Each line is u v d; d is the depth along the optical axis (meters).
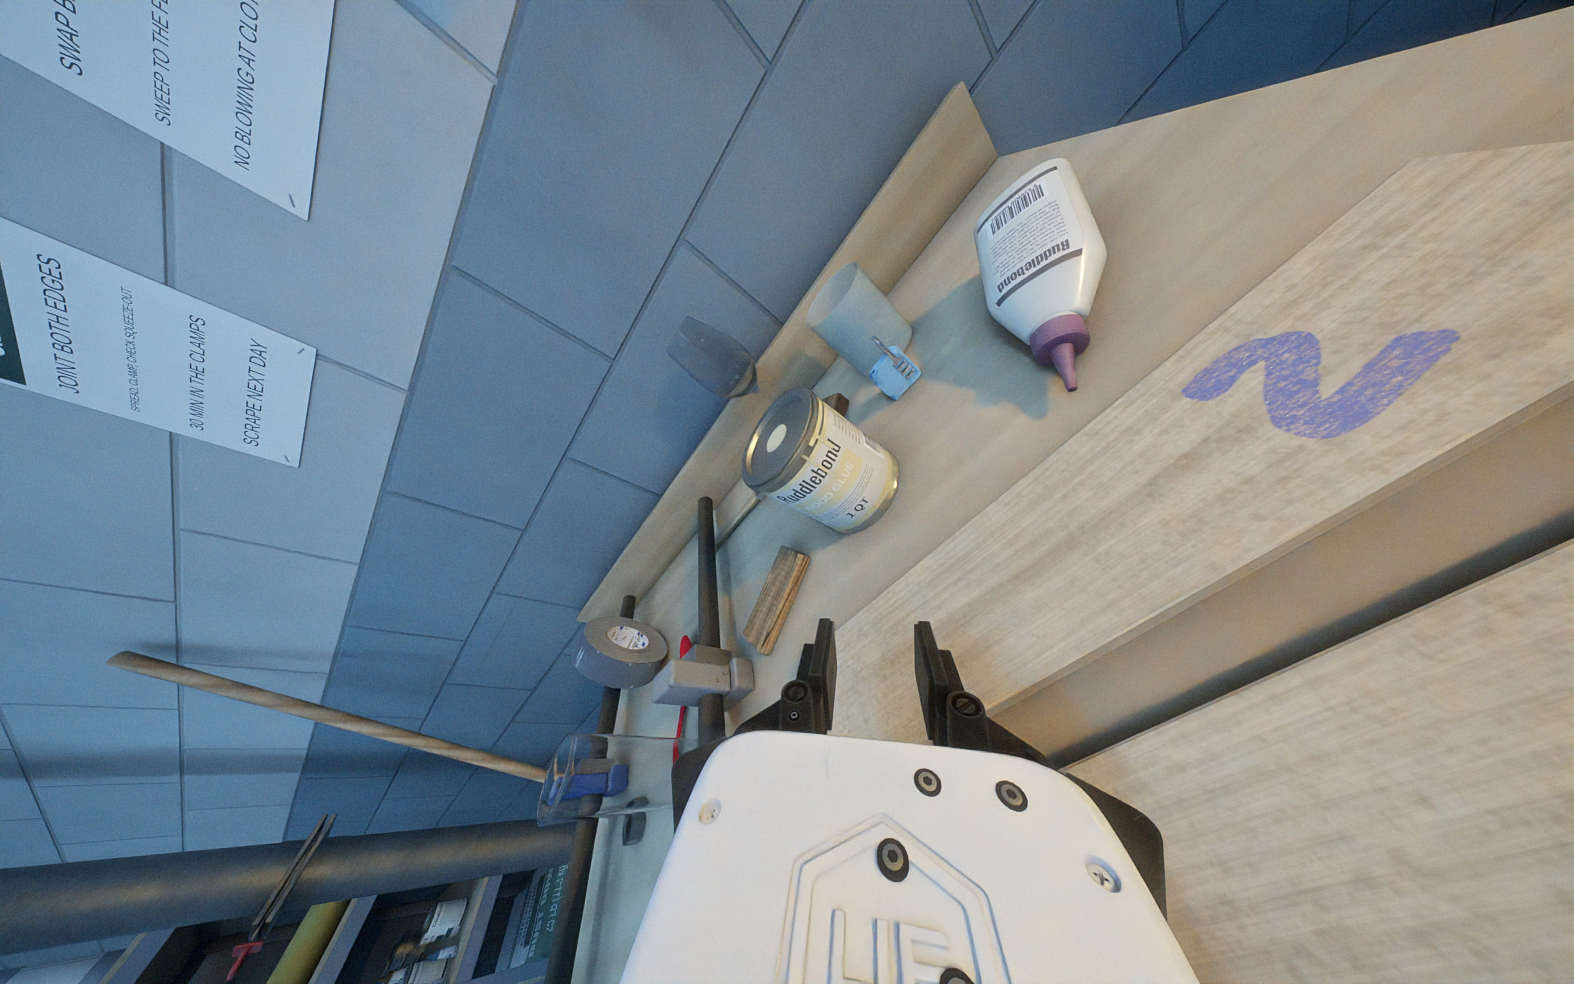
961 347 0.360
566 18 0.335
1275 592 0.151
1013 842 0.070
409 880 0.923
